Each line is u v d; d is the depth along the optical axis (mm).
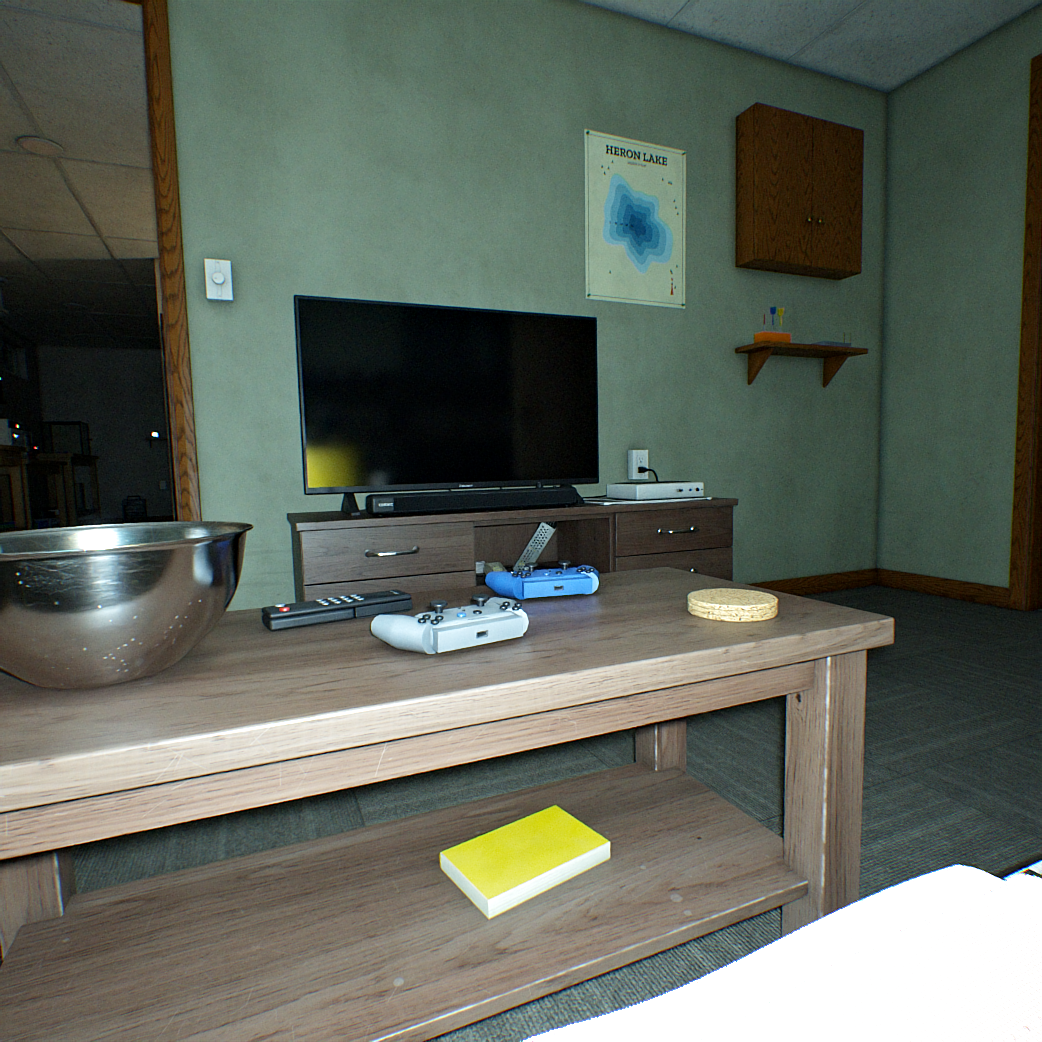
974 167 2587
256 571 2012
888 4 2331
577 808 900
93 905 717
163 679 548
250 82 1896
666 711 631
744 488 2753
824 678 692
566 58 2281
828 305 2861
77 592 464
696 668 590
